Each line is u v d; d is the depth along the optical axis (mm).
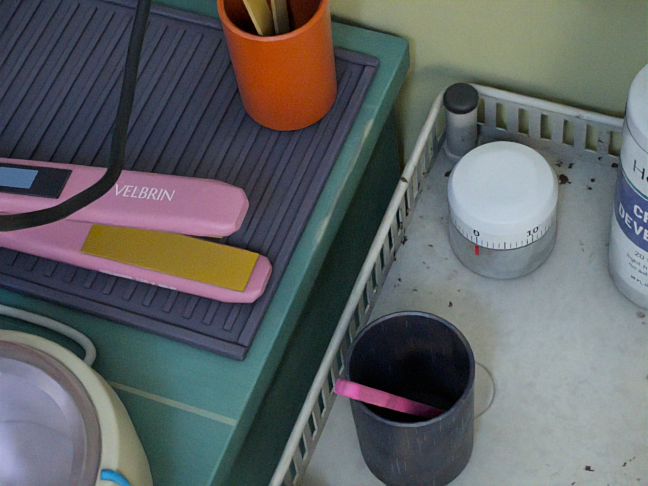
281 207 857
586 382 860
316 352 955
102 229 843
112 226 844
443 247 916
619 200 826
